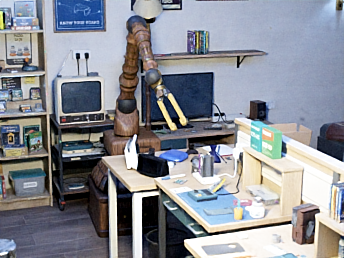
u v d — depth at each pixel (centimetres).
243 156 312.3
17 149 495.4
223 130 540.9
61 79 478.1
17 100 505.2
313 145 626.8
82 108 490.2
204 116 558.5
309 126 620.2
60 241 446.4
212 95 556.6
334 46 609.9
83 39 523.9
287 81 600.4
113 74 539.5
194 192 303.8
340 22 606.3
